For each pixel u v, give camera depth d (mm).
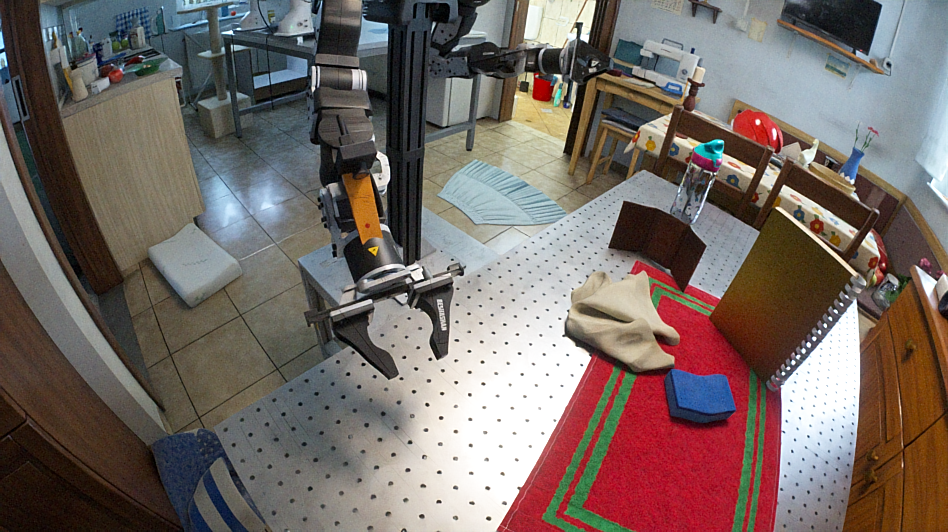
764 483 402
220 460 870
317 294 1090
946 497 264
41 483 336
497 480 408
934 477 321
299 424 426
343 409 452
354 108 448
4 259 397
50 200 971
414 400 477
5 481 265
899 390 584
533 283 674
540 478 410
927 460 365
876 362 757
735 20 1802
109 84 1093
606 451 442
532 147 2979
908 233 1292
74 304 621
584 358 559
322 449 407
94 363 654
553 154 2925
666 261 741
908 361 593
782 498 385
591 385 519
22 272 442
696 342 599
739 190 1181
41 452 335
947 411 374
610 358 559
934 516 267
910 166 1382
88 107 1022
